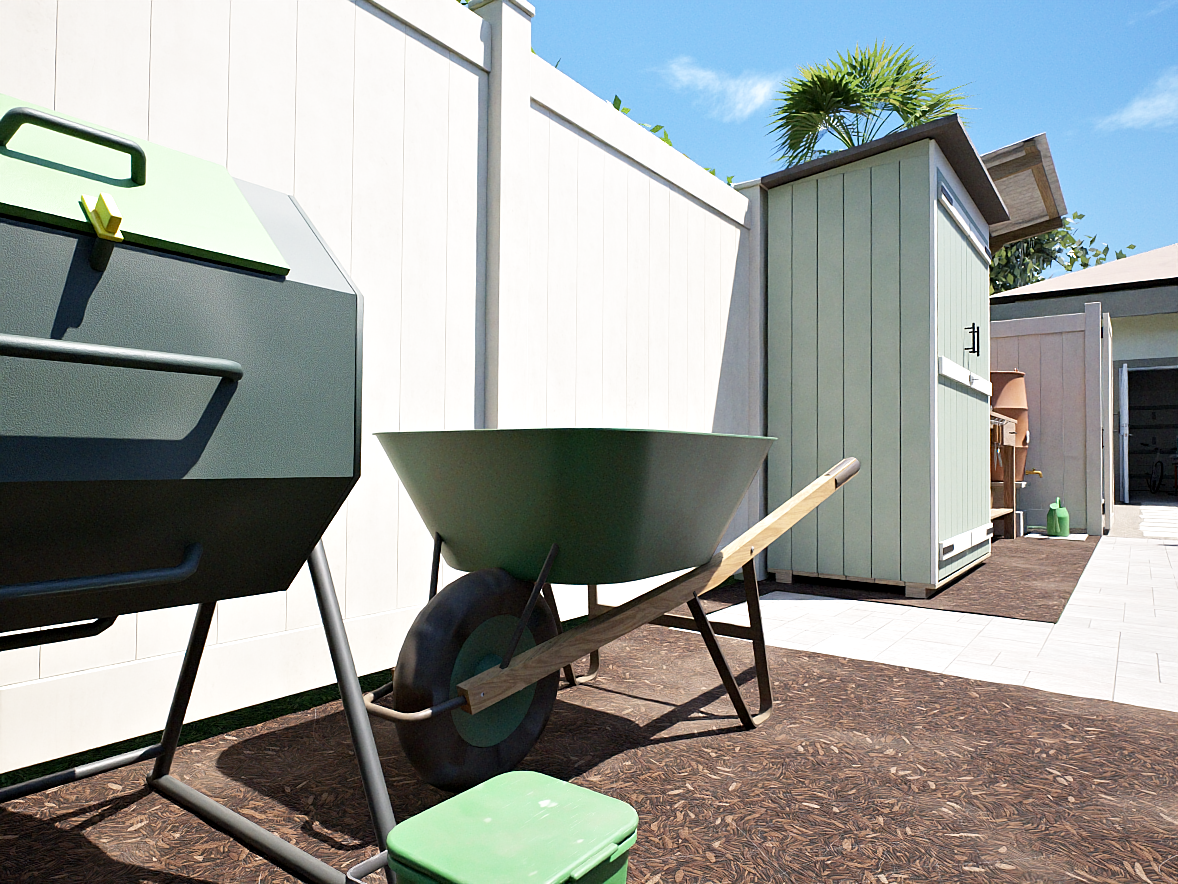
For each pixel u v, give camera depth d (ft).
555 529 3.943
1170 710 5.657
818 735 5.055
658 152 9.469
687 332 10.116
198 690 4.794
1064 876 3.340
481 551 4.343
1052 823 3.824
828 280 11.089
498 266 6.899
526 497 3.968
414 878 2.247
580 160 8.198
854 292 10.854
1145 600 10.225
